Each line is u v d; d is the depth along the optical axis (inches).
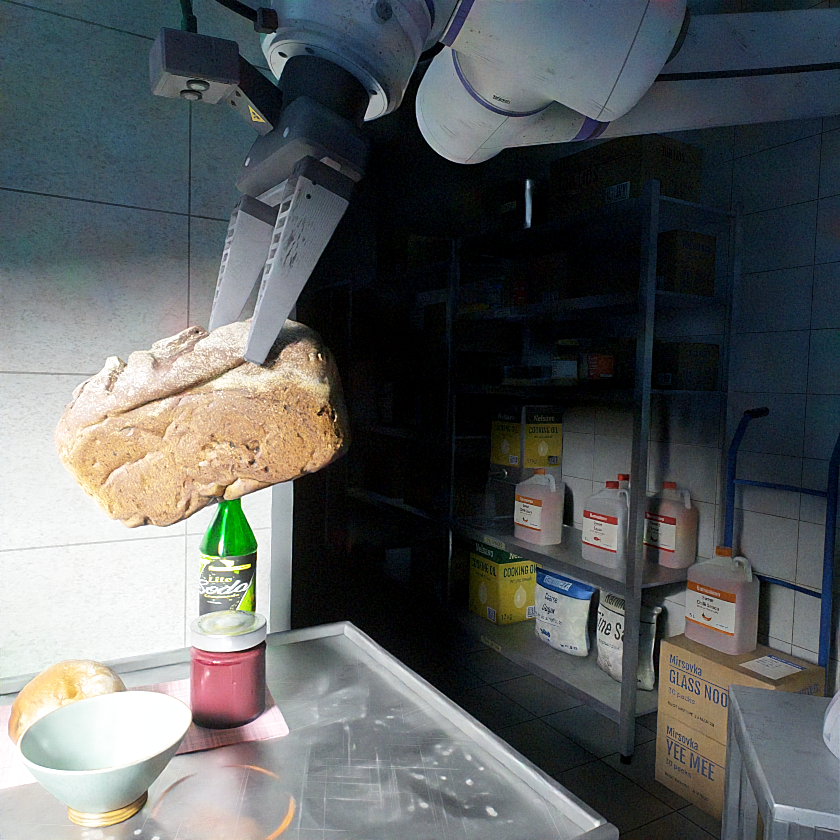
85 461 15.14
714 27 23.86
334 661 32.37
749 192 89.82
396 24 15.65
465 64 19.86
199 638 25.49
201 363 14.84
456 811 21.29
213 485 15.71
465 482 128.05
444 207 154.90
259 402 15.33
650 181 81.25
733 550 91.96
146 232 32.00
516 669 112.68
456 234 150.63
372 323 151.63
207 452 15.51
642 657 91.52
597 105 18.62
